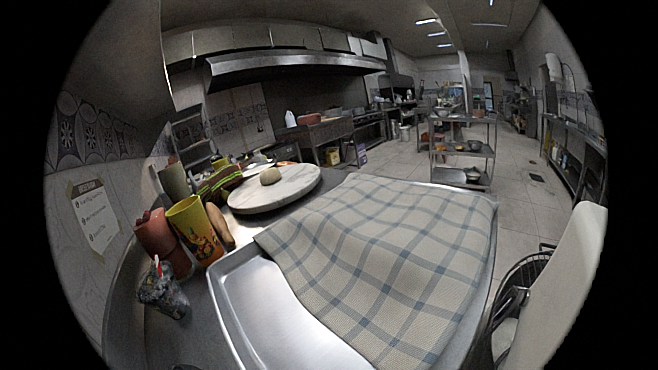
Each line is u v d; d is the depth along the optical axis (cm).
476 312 10.7
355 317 15.5
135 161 47.7
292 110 306.2
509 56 282.4
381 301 15.8
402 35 398.3
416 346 9.0
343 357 11.6
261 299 19.9
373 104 445.0
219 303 17.2
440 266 14.7
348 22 307.5
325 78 342.8
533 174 135.3
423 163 266.0
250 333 15.0
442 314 10.6
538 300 5.8
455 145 156.6
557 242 45.9
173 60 120.9
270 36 198.2
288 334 14.9
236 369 10.2
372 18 289.0
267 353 12.5
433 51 550.6
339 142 352.2
